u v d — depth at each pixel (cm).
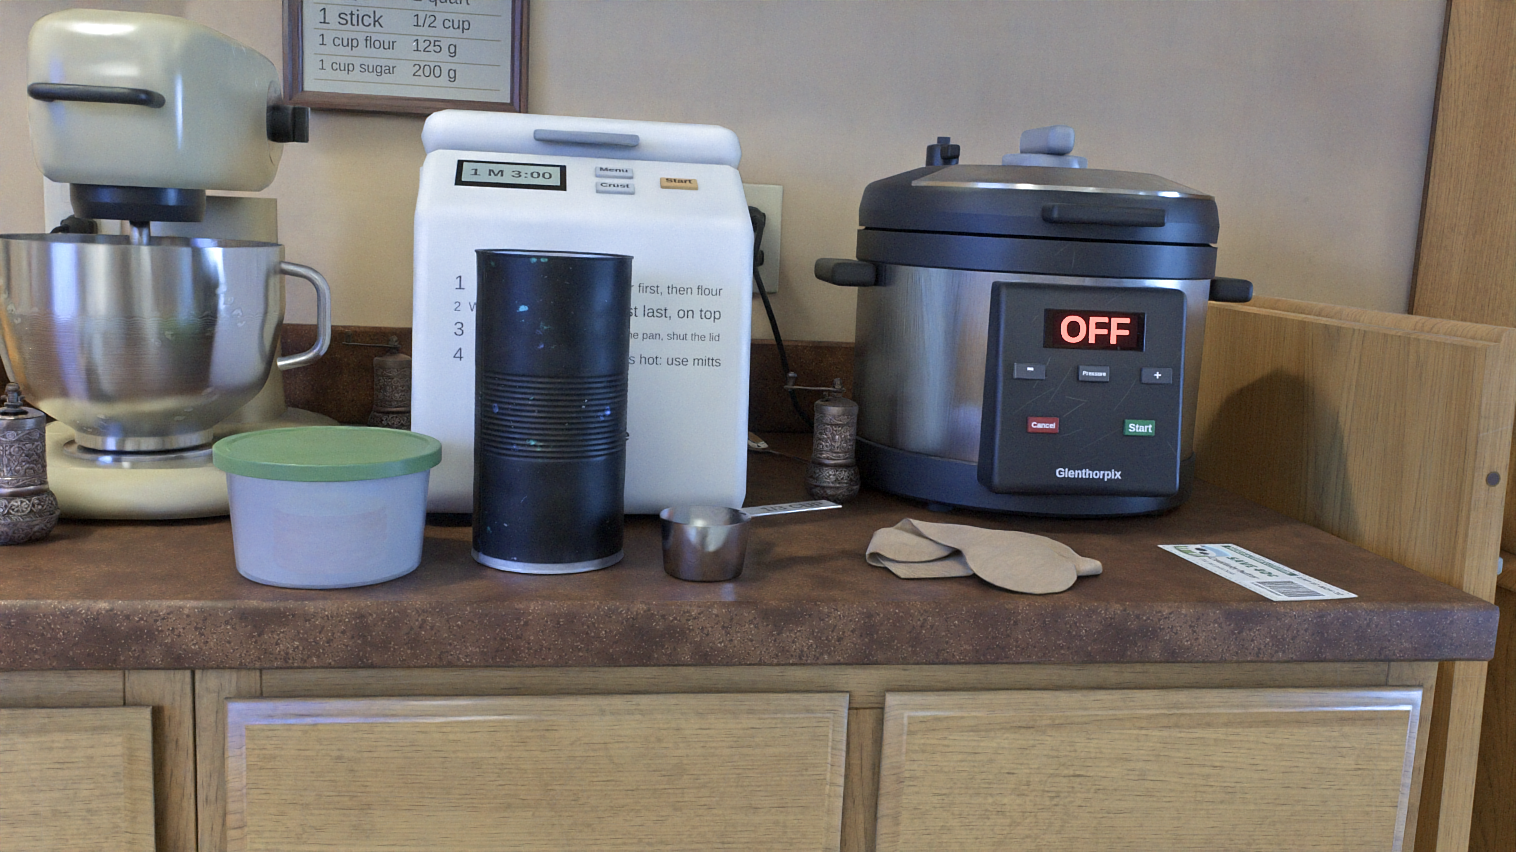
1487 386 97.9
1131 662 82.8
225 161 95.4
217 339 90.9
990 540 90.6
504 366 80.5
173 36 88.2
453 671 79.4
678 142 101.7
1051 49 139.7
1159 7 140.7
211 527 89.7
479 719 78.0
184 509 89.4
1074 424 98.5
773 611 78.5
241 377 94.0
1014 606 80.9
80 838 75.5
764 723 80.8
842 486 105.7
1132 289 99.0
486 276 80.7
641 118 134.4
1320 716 86.6
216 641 73.7
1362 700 87.3
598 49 132.7
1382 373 109.9
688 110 135.0
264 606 74.0
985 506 102.3
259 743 76.2
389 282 133.3
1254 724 86.0
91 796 75.2
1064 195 98.1
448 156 96.3
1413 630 85.2
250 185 104.5
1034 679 85.3
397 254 132.9
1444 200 144.0
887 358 107.2
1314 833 88.0
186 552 83.3
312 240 131.5
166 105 88.1
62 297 86.1
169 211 92.4
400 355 121.8
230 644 73.8
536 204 92.4
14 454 82.1
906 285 104.7
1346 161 146.8
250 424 109.7
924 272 103.2
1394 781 88.3
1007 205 98.8
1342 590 87.1
